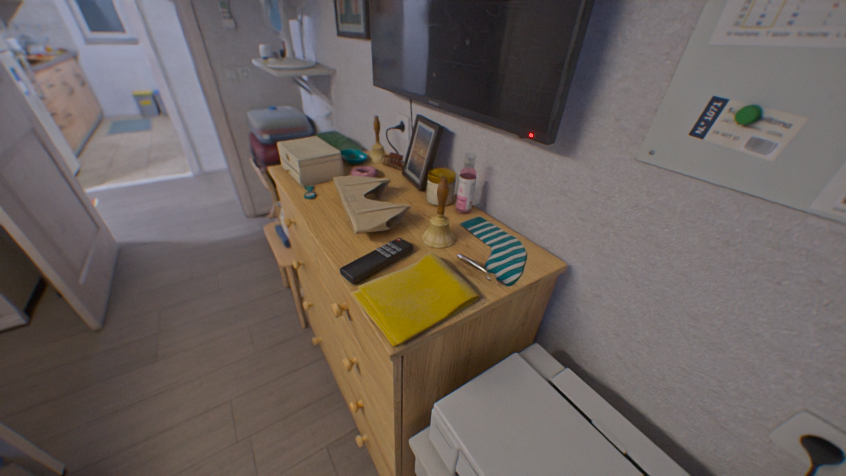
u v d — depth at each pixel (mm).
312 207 871
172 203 2730
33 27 4213
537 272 666
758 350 475
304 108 2190
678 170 485
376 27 945
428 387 653
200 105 2986
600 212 620
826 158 364
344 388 1182
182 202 2750
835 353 410
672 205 515
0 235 1508
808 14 346
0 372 1408
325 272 817
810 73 356
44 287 1851
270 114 1973
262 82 2161
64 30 4364
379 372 632
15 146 1434
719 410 544
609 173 584
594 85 562
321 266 841
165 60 2705
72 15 4365
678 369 581
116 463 1135
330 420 1280
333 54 1497
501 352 778
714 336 518
